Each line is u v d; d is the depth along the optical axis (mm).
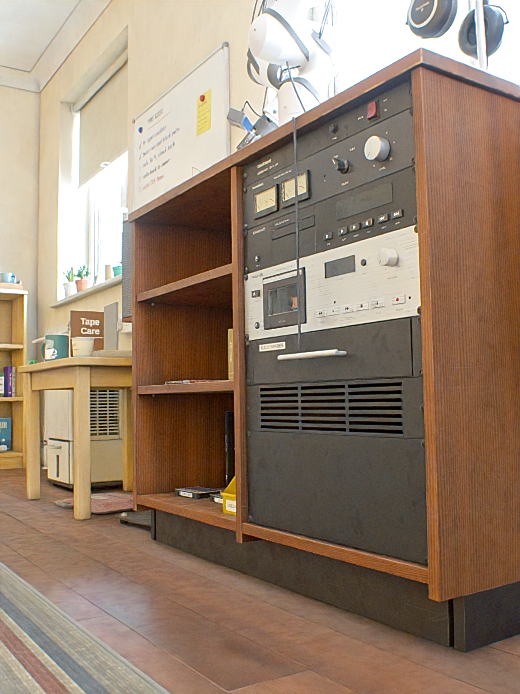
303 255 1249
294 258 1271
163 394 1862
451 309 998
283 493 1282
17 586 1346
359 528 1107
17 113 4304
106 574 1460
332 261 1179
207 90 2509
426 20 1113
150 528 1992
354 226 1130
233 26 2393
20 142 4303
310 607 1206
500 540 1025
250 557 1434
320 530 1189
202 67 2548
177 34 2758
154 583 1383
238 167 1428
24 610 1188
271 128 1919
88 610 1204
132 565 1539
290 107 1598
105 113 3701
